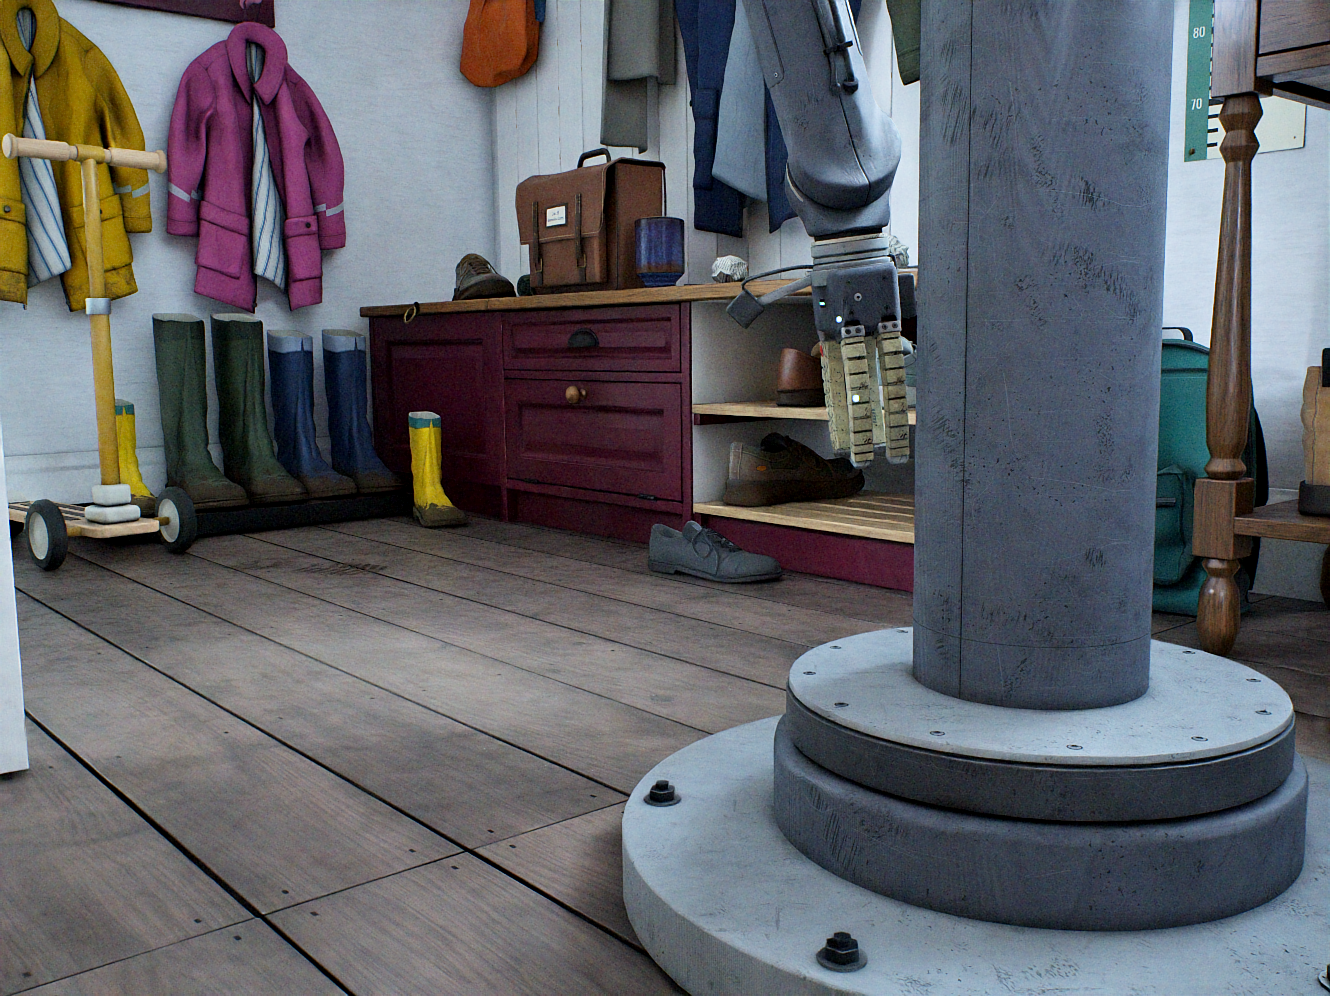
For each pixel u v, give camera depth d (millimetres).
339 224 2870
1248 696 764
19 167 2457
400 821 953
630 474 2234
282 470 2628
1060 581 730
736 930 666
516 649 1489
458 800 997
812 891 712
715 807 843
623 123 2624
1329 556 1634
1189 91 1792
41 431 2565
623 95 2619
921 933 660
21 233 2417
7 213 2390
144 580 1962
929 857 684
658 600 1763
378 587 1883
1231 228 1358
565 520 2447
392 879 850
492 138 3191
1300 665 1374
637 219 2216
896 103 2180
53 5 2461
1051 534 728
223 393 2655
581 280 2334
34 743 1154
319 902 816
